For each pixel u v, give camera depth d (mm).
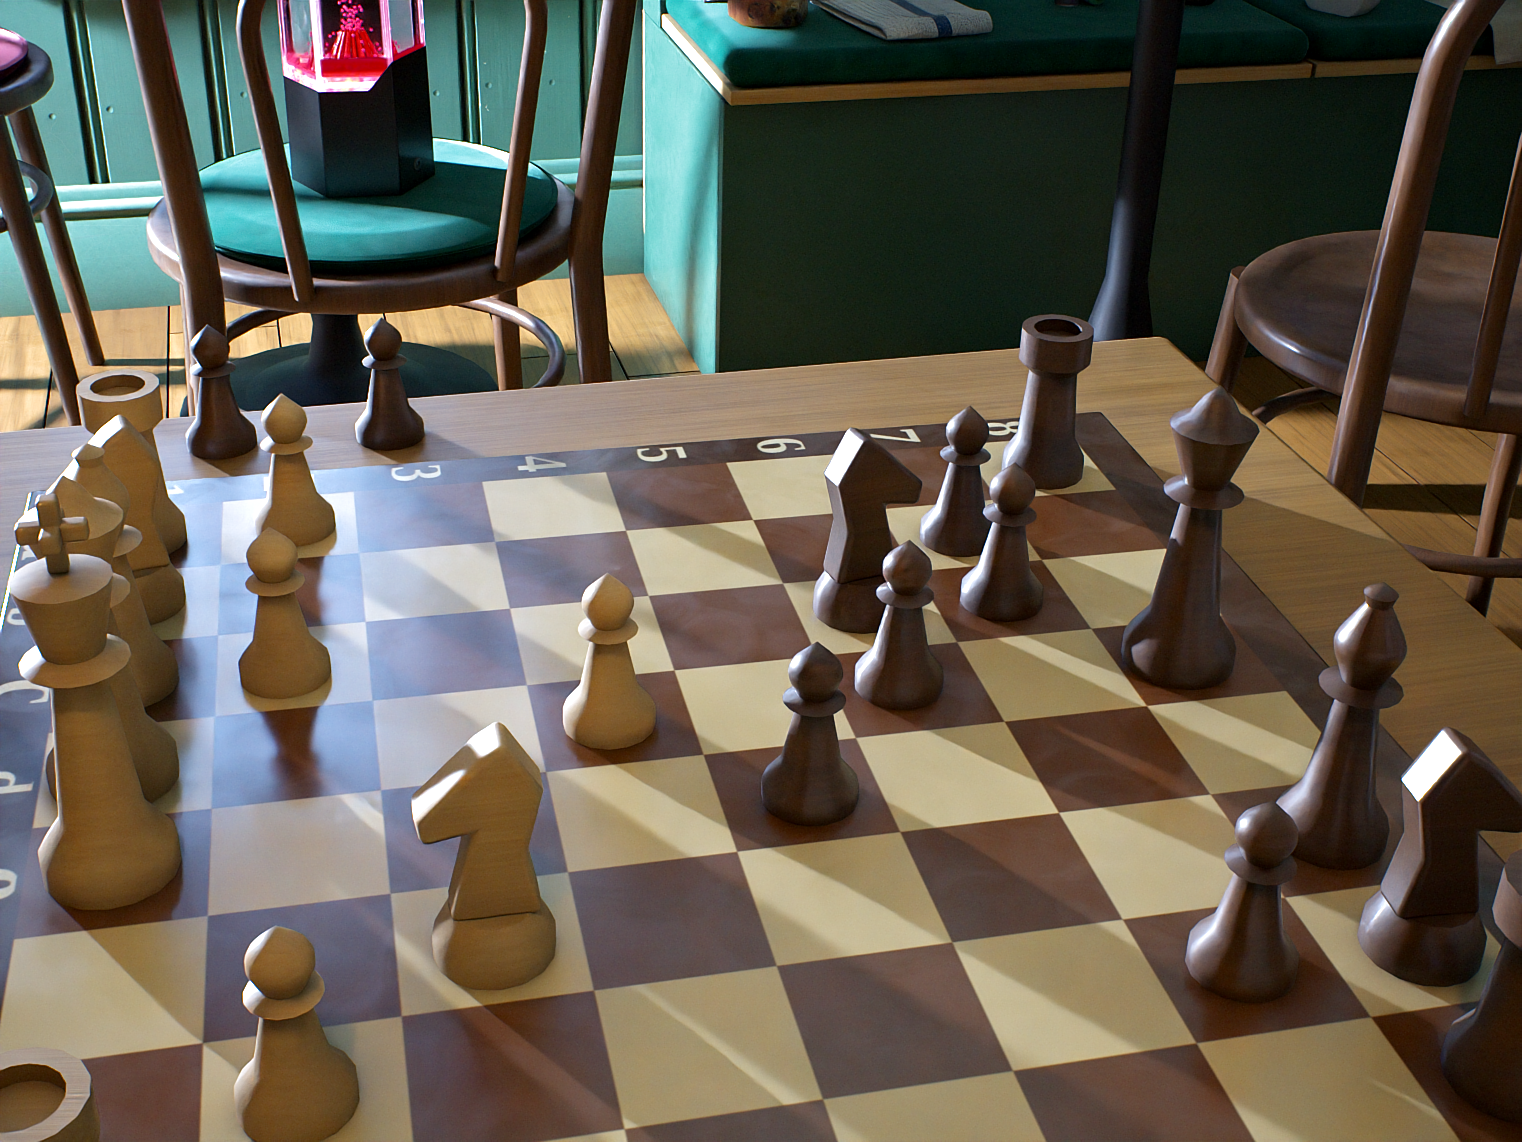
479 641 547
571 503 622
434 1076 397
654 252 2798
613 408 725
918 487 548
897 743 508
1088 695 531
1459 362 1527
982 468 653
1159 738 513
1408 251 1362
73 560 418
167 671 516
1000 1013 418
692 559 592
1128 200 2116
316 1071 379
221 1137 381
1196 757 506
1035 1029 414
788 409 729
